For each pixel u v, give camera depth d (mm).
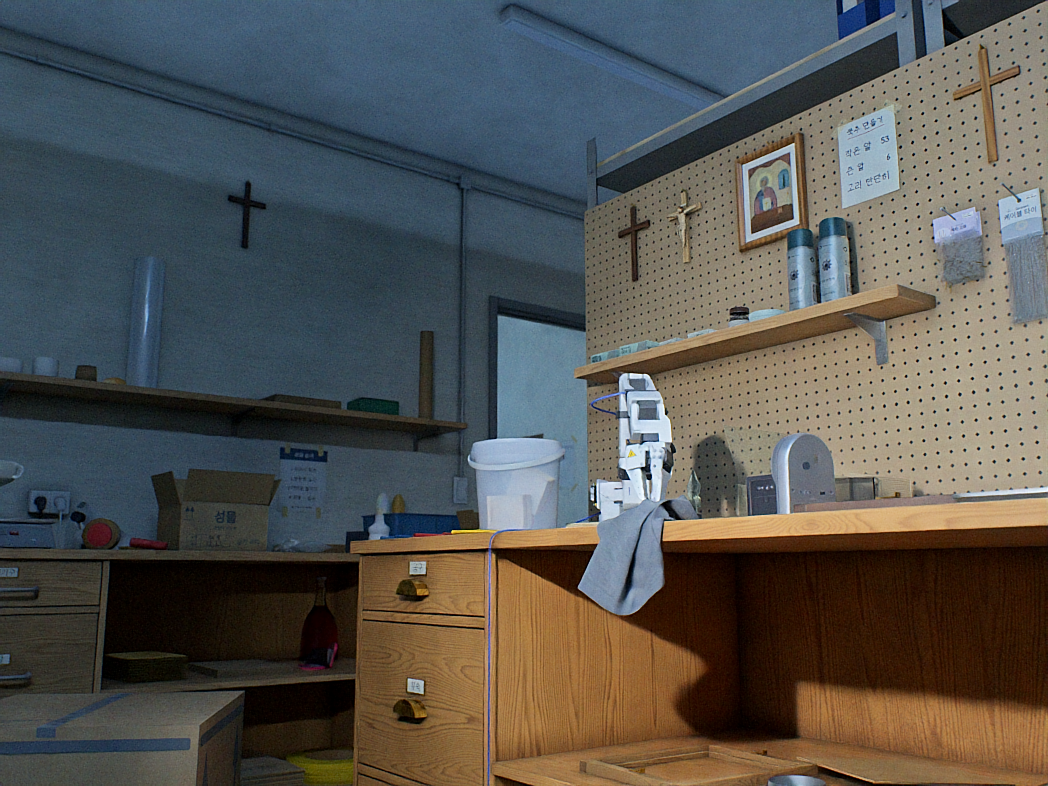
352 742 3674
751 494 1538
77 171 3580
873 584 1822
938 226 1781
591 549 1762
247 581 3711
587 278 2625
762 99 2237
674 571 1978
